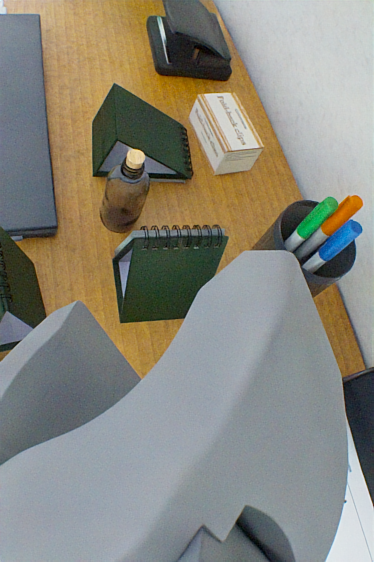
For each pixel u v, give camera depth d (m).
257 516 0.101
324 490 0.115
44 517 0.079
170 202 0.490
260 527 0.107
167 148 0.480
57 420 0.138
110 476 0.080
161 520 0.070
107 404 0.160
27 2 0.568
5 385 0.125
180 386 0.092
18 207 0.414
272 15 0.551
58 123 0.494
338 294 0.501
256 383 0.088
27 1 0.569
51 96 0.508
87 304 0.420
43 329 0.155
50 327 0.153
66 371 0.146
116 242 0.453
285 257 0.128
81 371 0.152
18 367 0.132
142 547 0.067
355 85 0.439
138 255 0.356
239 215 0.507
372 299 0.465
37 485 0.087
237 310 0.108
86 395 0.152
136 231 0.350
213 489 0.079
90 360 0.158
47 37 0.547
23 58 0.491
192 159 0.522
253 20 0.595
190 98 0.564
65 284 0.422
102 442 0.089
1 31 0.502
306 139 0.534
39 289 0.410
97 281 0.432
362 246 0.470
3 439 0.112
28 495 0.085
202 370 0.093
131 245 0.366
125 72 0.554
